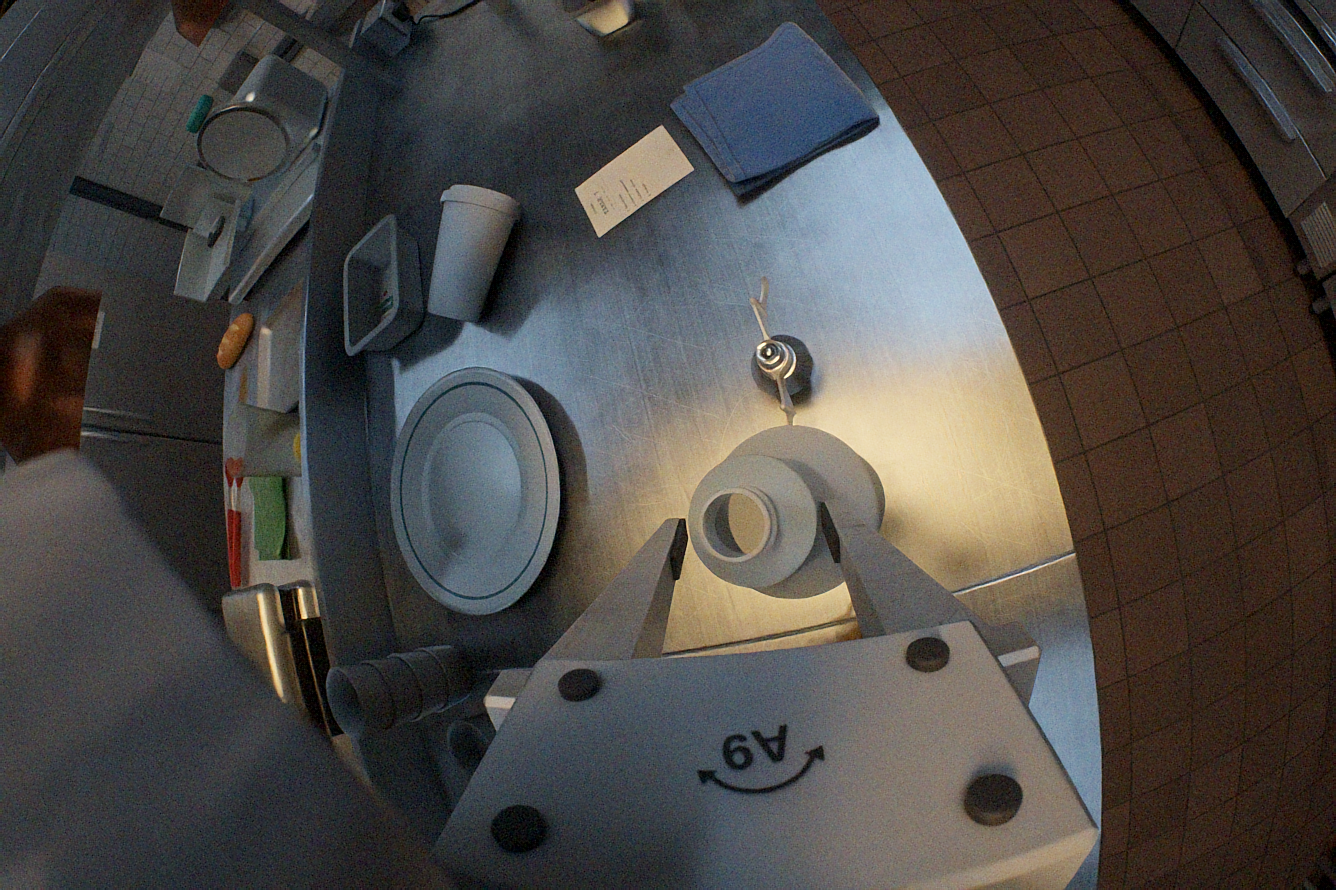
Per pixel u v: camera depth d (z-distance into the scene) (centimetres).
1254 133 63.9
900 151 40.0
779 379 34.8
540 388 52.3
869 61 133.3
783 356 34.9
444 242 50.7
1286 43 34.1
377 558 60.0
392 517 57.3
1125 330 98.0
